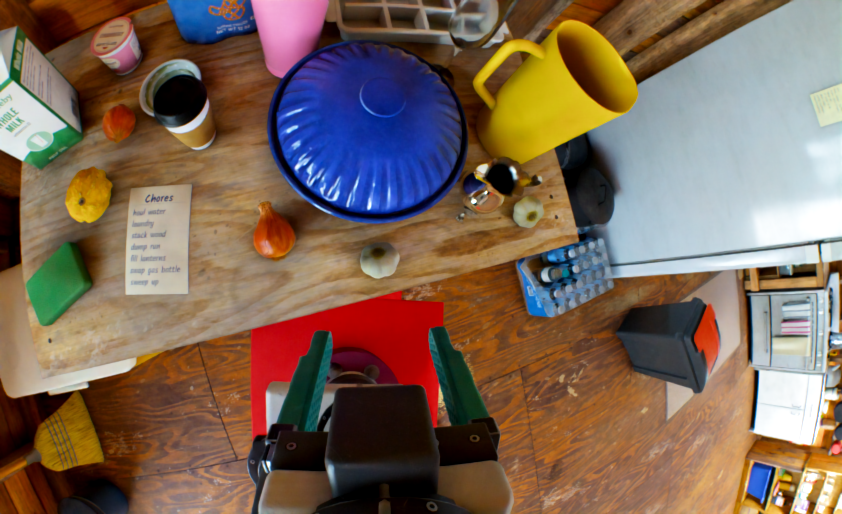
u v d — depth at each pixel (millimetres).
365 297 435
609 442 1565
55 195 307
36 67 194
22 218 283
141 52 343
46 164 297
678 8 592
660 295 1743
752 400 2333
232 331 383
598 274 1317
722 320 2030
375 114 323
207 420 1032
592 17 863
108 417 902
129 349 338
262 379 521
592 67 367
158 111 272
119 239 342
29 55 175
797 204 559
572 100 314
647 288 1703
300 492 89
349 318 571
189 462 992
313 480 94
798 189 544
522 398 1404
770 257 685
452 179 403
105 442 883
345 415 97
